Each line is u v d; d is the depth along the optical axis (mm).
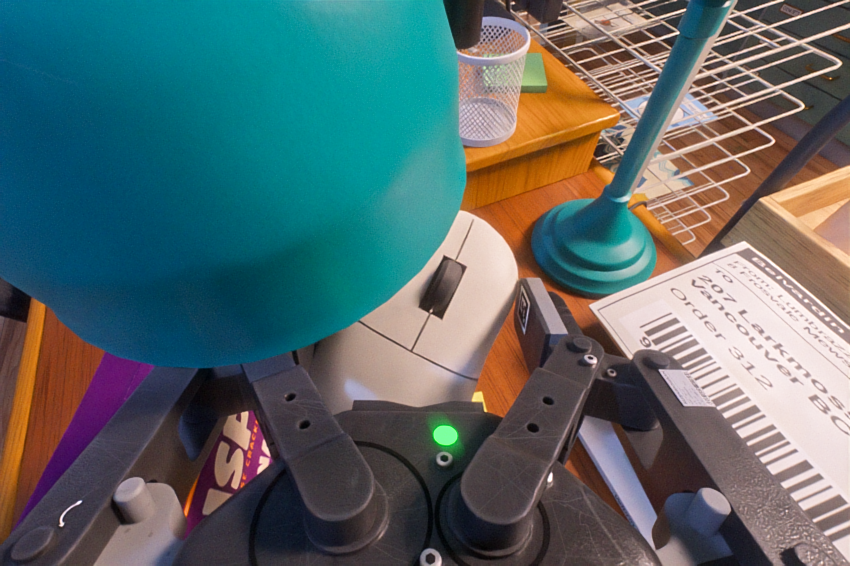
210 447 112
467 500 67
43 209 56
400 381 135
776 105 1608
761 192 426
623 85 1898
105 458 82
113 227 58
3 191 55
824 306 354
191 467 102
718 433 88
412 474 80
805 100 1506
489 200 524
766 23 1539
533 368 133
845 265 363
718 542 76
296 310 81
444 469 81
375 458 84
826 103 1456
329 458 74
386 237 82
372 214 74
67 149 51
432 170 84
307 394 91
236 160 57
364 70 62
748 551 70
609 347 414
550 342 122
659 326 345
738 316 344
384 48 63
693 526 78
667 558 73
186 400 100
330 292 82
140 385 100
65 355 448
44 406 417
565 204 493
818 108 1480
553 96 496
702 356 327
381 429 90
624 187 390
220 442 191
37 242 60
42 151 51
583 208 450
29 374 439
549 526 71
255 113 55
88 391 193
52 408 416
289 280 74
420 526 72
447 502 74
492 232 153
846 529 262
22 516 166
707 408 94
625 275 434
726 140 1649
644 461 104
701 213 1450
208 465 182
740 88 1743
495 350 420
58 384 430
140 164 53
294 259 70
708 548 75
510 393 395
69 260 62
